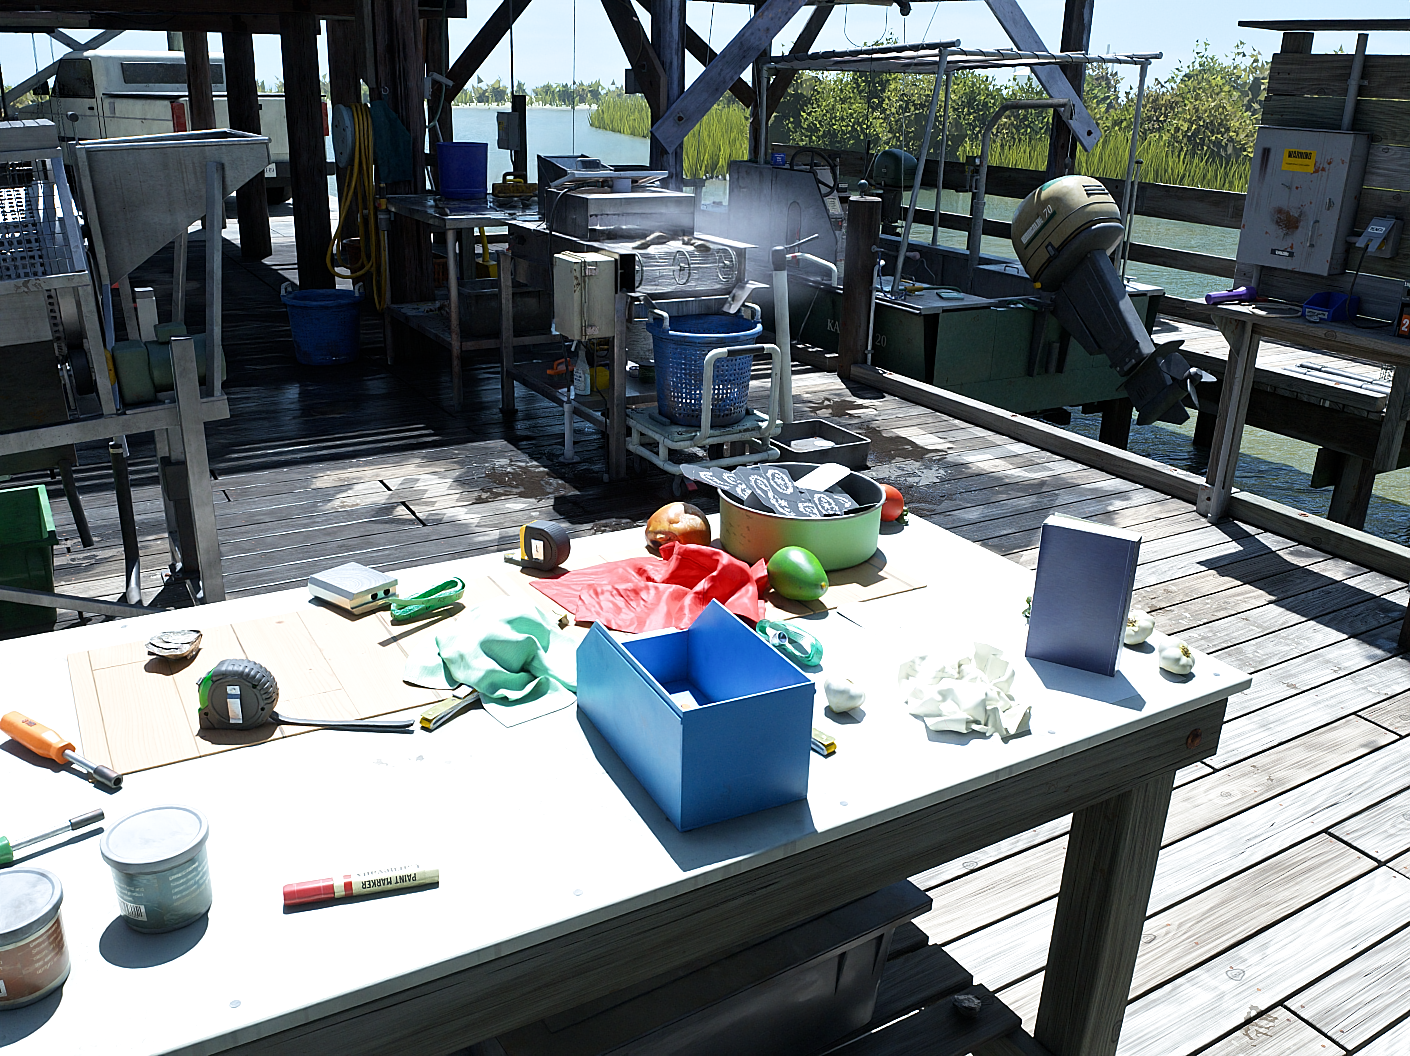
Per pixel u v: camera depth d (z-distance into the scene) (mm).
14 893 872
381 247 6370
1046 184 6401
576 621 1520
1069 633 1427
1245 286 4115
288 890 976
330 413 5619
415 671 1351
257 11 7961
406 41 6182
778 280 5087
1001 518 4487
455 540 4119
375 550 4011
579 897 1008
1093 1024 1602
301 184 8288
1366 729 3033
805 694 1113
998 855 2497
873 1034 1658
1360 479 6525
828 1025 1615
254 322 7652
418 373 6424
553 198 5000
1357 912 2334
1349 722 3067
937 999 1744
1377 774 2827
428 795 1146
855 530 1688
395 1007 930
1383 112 3723
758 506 1720
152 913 935
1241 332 4263
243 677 1220
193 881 948
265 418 5513
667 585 1569
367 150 6199
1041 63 7586
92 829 1073
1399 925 2297
